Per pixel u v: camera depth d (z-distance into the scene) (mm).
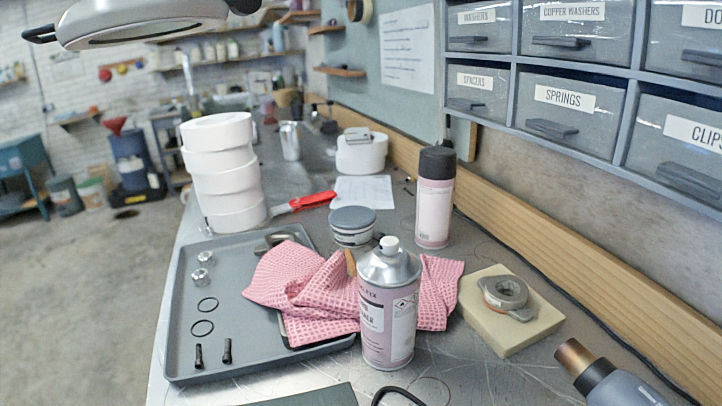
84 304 1616
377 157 943
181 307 472
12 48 2281
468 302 438
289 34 2312
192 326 434
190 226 725
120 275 1895
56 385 1078
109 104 2959
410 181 882
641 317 332
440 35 640
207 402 327
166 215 2680
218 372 343
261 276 509
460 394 330
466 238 630
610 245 405
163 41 2888
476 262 558
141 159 2896
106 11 215
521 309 403
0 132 2566
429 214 569
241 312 467
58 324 1440
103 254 2123
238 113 685
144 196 2895
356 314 408
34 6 2199
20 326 1378
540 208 536
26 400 963
